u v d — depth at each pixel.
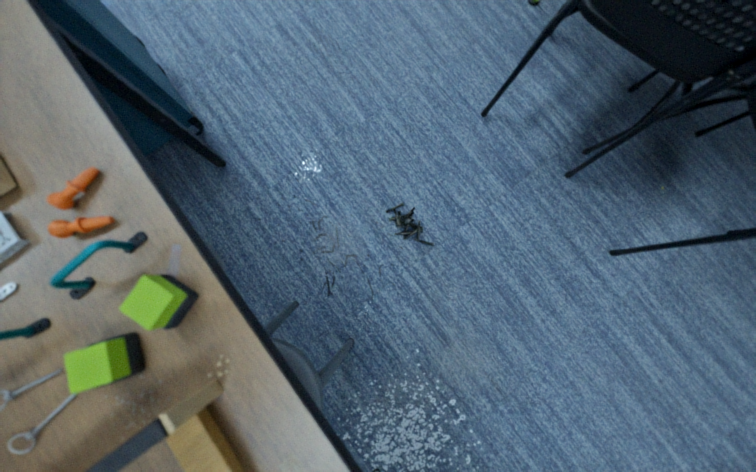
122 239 0.340
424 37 1.196
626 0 0.617
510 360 1.032
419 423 1.004
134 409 0.315
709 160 1.130
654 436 1.001
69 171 0.350
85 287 0.327
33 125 0.358
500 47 1.191
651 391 1.020
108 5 1.212
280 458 0.310
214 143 1.135
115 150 0.354
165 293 0.288
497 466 0.987
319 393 0.596
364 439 0.997
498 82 1.171
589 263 1.077
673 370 1.029
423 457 0.991
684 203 1.108
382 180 1.117
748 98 0.686
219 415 0.315
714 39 0.578
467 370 1.027
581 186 1.115
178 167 1.122
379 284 1.066
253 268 1.072
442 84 1.169
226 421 0.314
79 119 0.359
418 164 1.125
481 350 1.036
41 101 0.362
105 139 0.356
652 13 0.602
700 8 0.548
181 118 0.968
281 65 1.178
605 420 1.007
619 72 1.178
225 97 1.160
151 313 0.286
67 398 0.317
